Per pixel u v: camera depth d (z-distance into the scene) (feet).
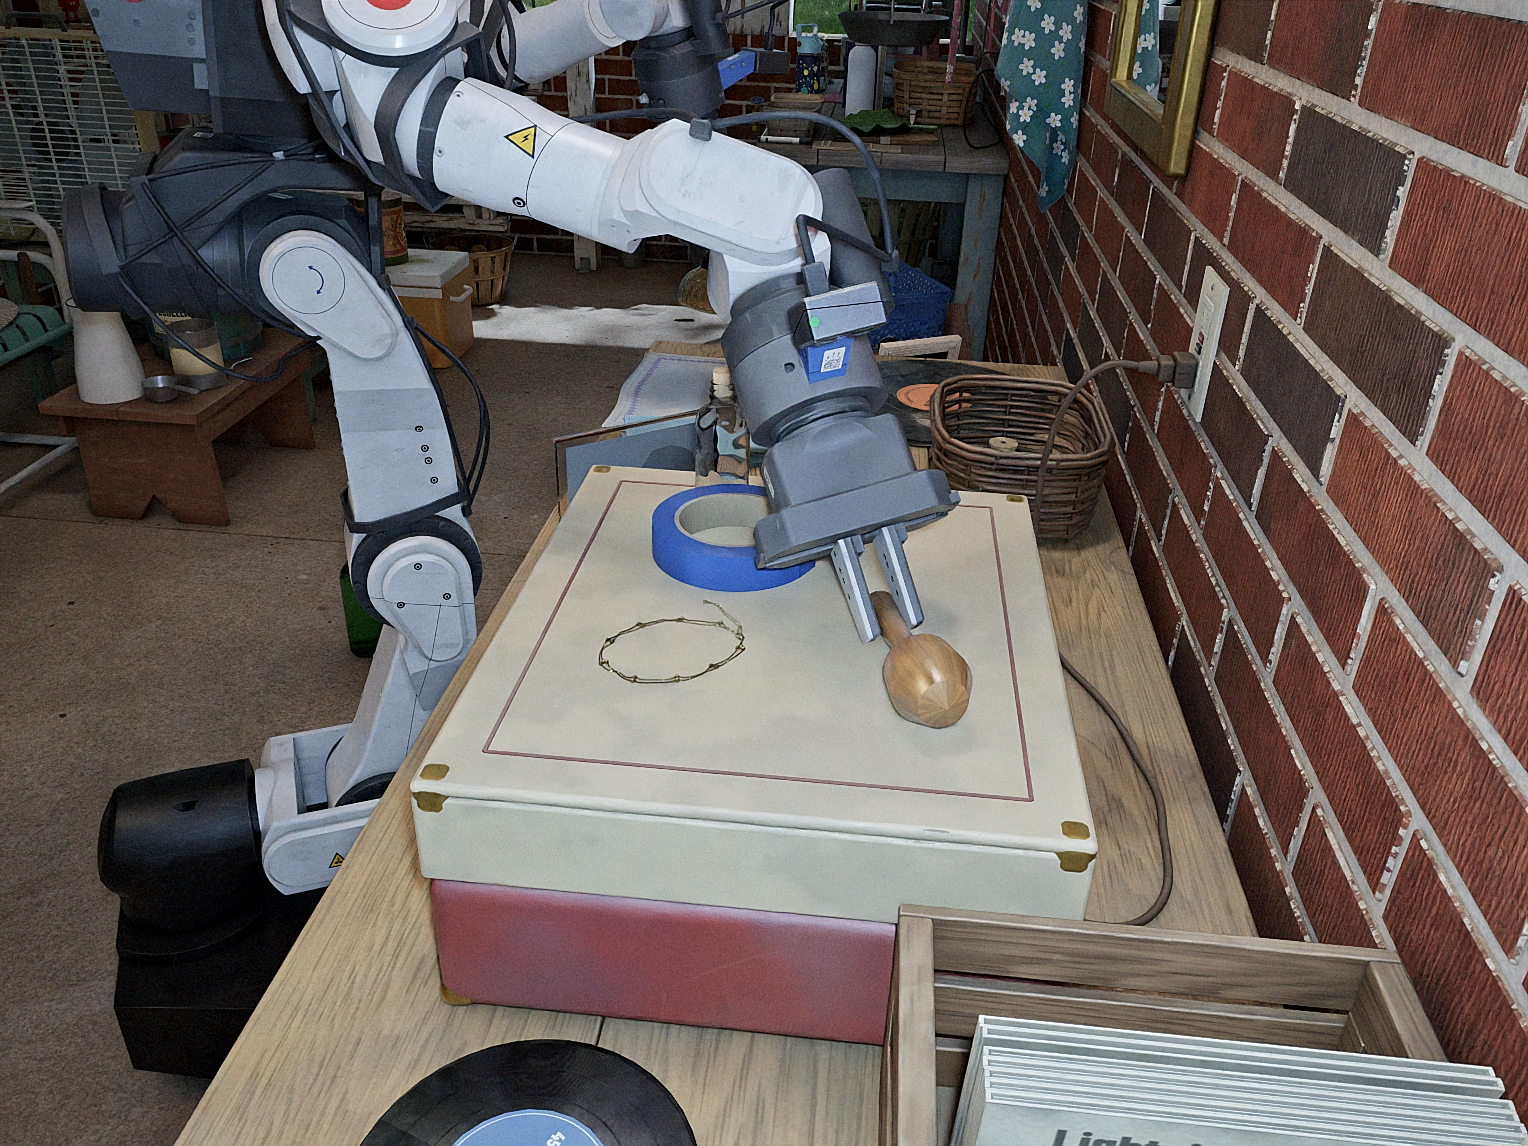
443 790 1.962
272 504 9.488
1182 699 3.323
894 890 1.966
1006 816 1.937
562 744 2.065
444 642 4.472
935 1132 1.562
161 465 8.928
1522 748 1.641
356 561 4.317
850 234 2.254
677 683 2.238
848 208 2.482
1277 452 2.710
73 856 5.980
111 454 8.926
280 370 3.922
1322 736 2.331
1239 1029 1.946
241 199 3.652
